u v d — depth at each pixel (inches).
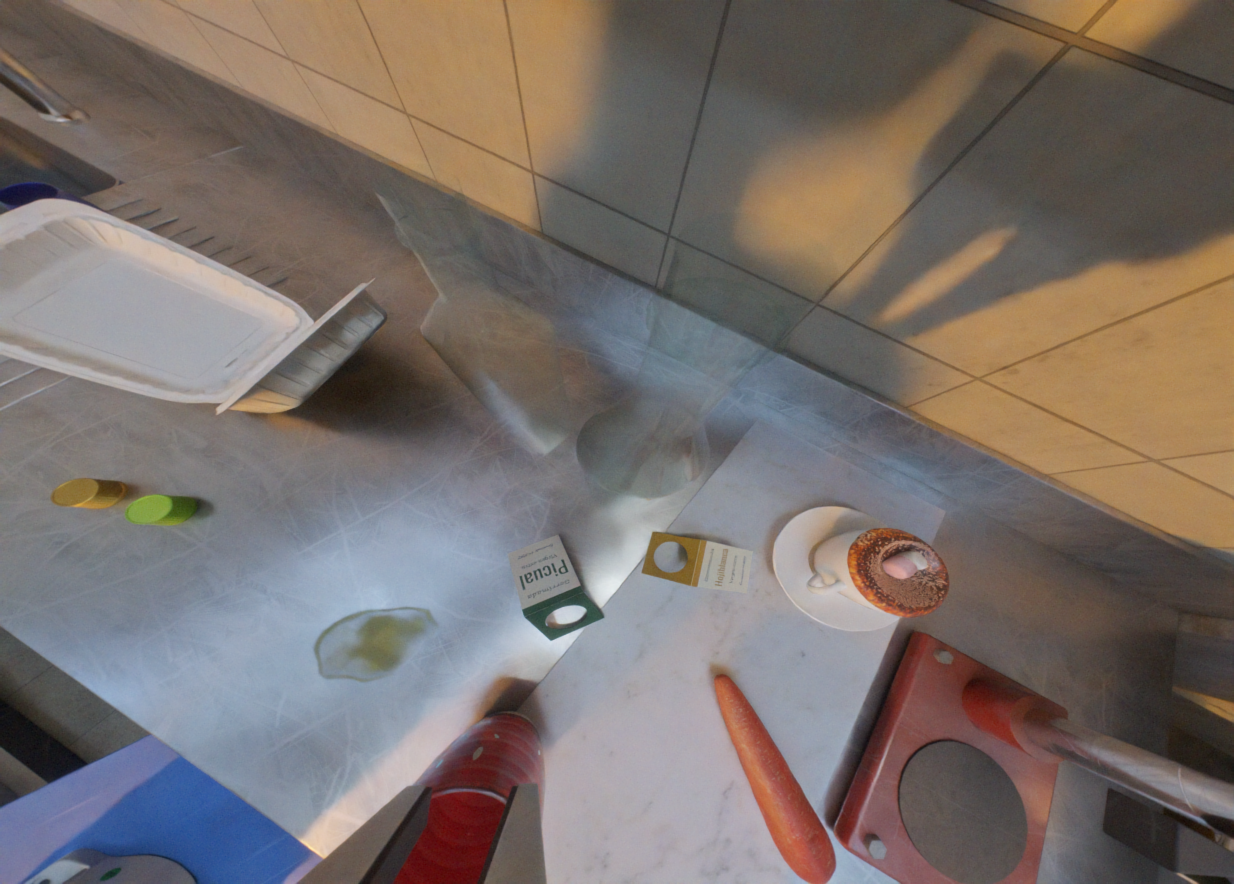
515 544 12.15
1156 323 7.08
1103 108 5.24
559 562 11.38
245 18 11.69
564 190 11.41
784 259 9.77
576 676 10.71
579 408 14.61
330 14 10.06
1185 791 7.23
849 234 8.42
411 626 10.79
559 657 10.96
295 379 9.60
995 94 5.61
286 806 8.94
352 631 10.59
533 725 9.77
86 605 10.08
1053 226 6.59
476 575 11.61
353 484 12.30
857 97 6.38
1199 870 6.17
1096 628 13.46
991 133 5.98
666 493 13.56
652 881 9.11
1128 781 7.96
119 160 17.07
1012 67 5.32
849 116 6.65
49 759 31.32
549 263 14.56
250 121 16.31
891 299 9.28
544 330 16.02
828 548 11.49
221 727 9.39
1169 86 4.84
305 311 14.90
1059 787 11.17
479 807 8.67
